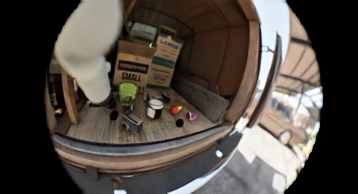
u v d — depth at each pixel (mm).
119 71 530
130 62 553
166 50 847
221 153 416
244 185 364
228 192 334
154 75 905
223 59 1017
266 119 1877
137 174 190
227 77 991
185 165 300
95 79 80
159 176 215
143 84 699
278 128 1381
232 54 885
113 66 808
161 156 258
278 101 1600
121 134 258
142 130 333
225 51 969
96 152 125
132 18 1081
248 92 611
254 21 401
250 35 499
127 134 274
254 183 335
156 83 961
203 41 1306
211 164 325
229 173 574
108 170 132
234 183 429
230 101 939
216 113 603
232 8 472
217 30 1006
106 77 117
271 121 1689
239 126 1844
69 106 97
